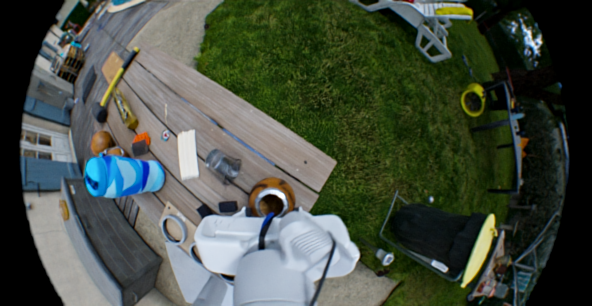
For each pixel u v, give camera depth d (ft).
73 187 1.205
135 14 3.441
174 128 1.045
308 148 1.123
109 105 0.967
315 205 3.468
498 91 3.364
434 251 1.800
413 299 3.379
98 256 0.997
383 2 3.535
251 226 0.612
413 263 3.538
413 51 4.322
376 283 3.364
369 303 3.272
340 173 3.517
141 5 3.527
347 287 3.294
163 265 2.865
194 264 1.516
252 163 1.078
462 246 1.187
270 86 3.635
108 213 2.196
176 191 1.003
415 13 3.085
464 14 1.650
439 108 3.941
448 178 3.852
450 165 3.878
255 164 1.080
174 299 2.714
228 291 1.517
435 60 4.164
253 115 1.111
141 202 0.950
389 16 4.339
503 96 3.046
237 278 0.329
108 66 2.671
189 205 1.004
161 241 2.964
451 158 3.906
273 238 0.490
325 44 3.817
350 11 4.217
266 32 3.794
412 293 3.364
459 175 4.027
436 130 4.034
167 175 1.006
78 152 2.552
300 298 0.267
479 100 3.255
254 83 3.610
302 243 0.337
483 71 5.548
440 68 4.371
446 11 2.200
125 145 0.972
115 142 0.956
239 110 1.106
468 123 4.239
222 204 0.968
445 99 4.216
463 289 3.554
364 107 3.753
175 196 0.998
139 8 3.497
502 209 4.581
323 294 3.225
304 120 3.625
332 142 3.634
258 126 1.107
